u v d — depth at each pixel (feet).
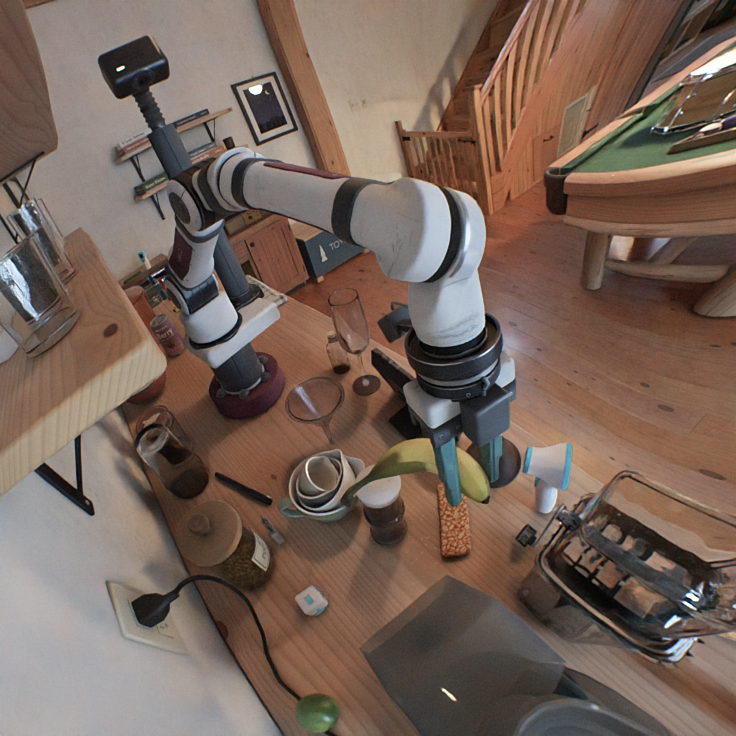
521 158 9.097
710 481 3.167
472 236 0.562
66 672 0.597
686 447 3.448
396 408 2.226
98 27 5.420
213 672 1.207
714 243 5.513
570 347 5.297
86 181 6.946
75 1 5.135
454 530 1.536
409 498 1.793
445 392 0.758
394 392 2.319
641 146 4.515
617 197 3.935
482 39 9.653
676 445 3.500
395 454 1.204
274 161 0.907
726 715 0.855
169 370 3.465
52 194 6.684
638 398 4.095
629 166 4.213
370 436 2.156
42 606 0.698
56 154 6.277
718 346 4.147
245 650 1.508
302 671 1.353
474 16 9.202
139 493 2.168
